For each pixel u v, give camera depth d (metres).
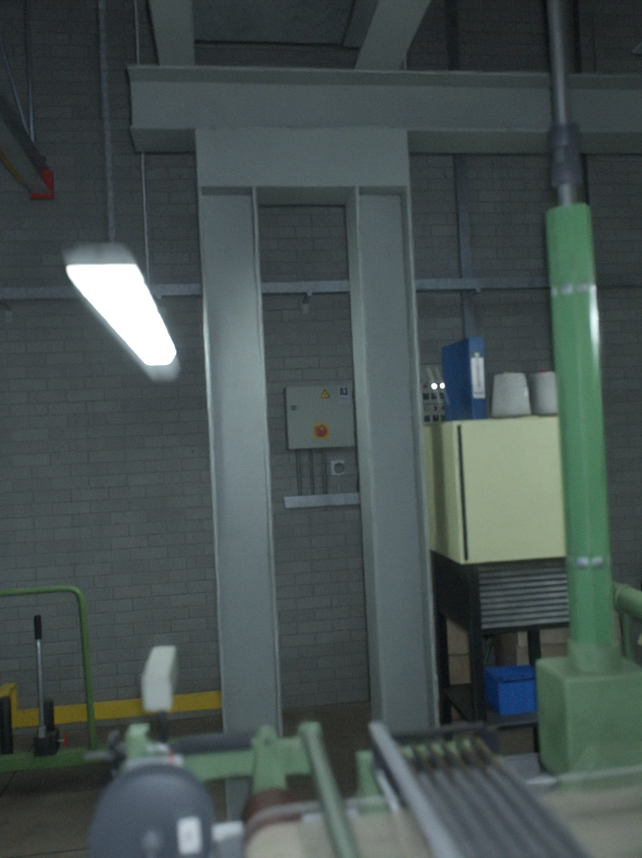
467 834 1.098
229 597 2.612
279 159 2.585
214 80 2.641
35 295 4.196
